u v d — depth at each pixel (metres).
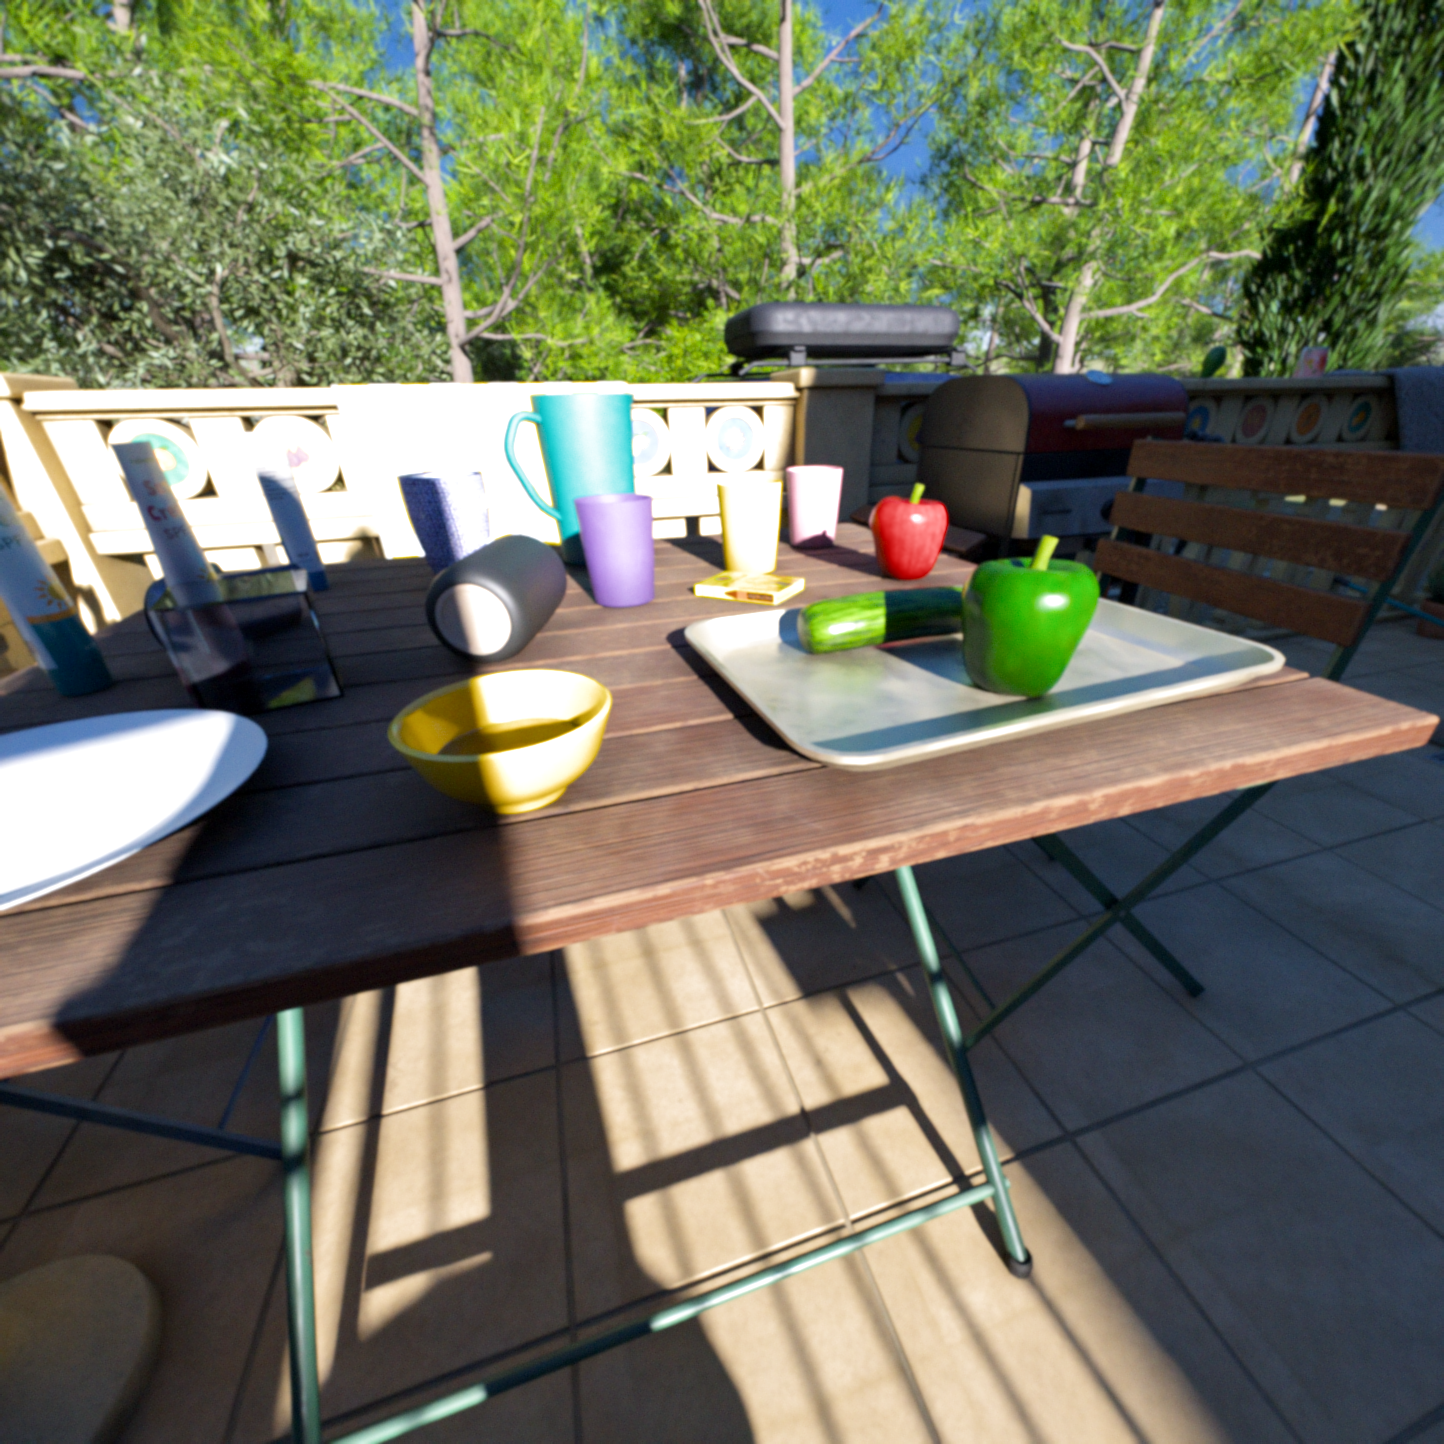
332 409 1.385
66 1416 0.608
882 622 0.473
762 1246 0.763
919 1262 0.746
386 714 0.412
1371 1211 0.783
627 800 0.318
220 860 0.278
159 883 0.267
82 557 1.330
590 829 0.293
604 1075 0.965
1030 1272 0.731
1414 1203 0.789
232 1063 0.996
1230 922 1.220
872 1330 0.692
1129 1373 0.657
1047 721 0.338
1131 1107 0.904
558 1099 0.935
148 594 0.474
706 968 1.146
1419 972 1.105
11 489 1.249
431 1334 0.696
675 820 0.298
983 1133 0.762
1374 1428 0.618
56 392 1.224
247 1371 0.674
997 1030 1.020
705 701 0.420
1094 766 0.334
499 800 0.281
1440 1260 0.737
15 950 0.233
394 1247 0.770
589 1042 1.016
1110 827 1.501
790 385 1.618
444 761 0.260
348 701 0.433
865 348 4.054
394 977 0.236
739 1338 0.688
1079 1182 0.819
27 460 1.237
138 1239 0.783
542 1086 0.951
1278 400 2.151
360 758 0.359
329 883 0.263
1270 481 0.812
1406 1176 0.817
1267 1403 0.637
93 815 0.301
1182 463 0.930
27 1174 0.854
